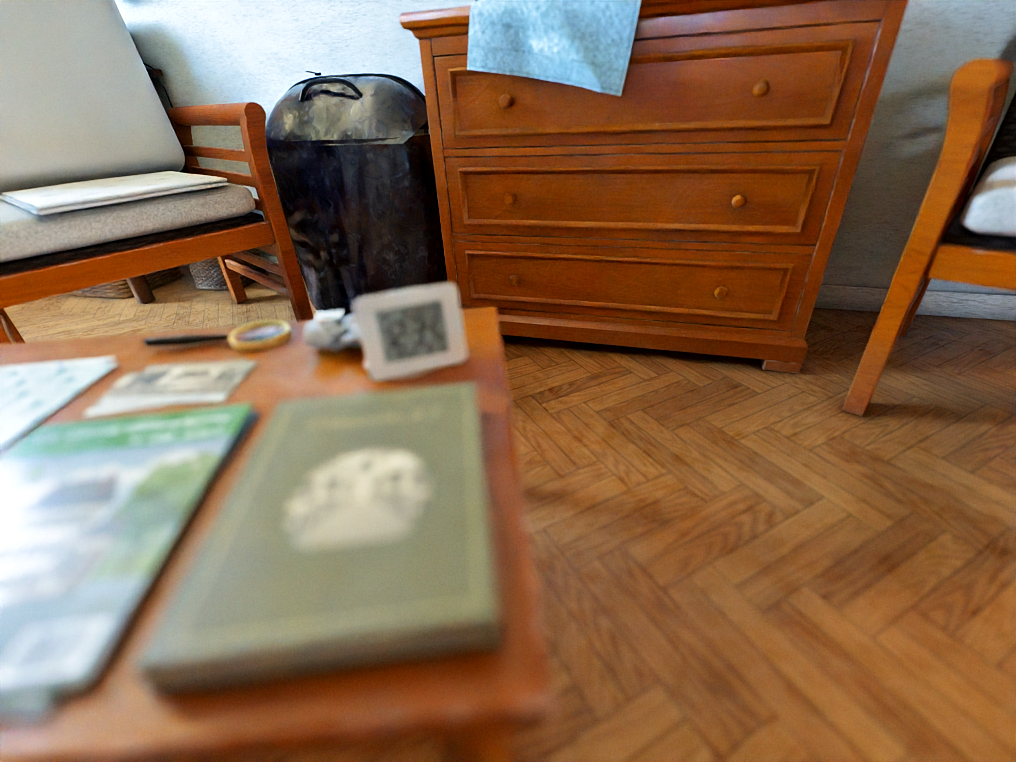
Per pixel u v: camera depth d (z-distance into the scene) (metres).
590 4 0.852
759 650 0.575
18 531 0.357
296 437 0.404
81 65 1.142
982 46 1.043
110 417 0.500
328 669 0.265
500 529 0.347
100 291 1.784
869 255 1.309
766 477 0.824
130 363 0.606
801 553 0.689
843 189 0.904
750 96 0.875
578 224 1.083
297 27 1.451
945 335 1.229
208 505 0.382
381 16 1.367
